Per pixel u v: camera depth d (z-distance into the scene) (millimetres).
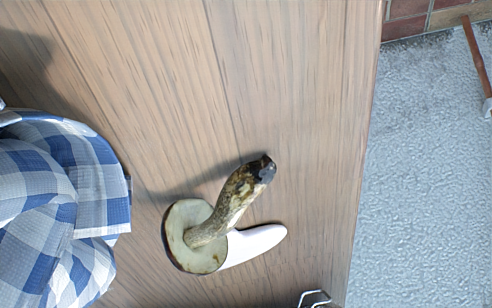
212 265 431
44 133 308
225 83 332
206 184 427
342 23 308
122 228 308
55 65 292
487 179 2419
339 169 448
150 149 374
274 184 448
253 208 476
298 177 446
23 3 255
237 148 393
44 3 257
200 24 288
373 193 2425
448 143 2455
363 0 296
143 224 462
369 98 374
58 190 281
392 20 2445
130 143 363
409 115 2486
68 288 354
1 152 284
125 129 350
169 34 290
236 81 332
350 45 324
